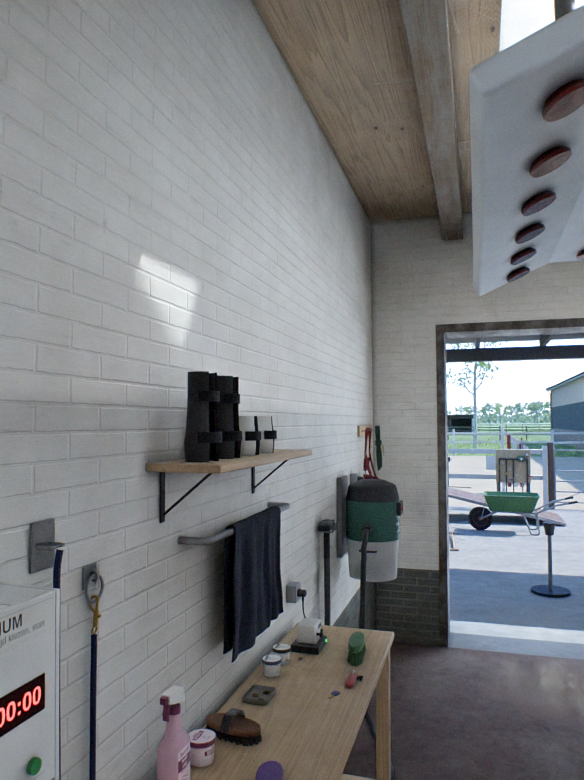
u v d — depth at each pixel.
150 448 1.625
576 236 2.796
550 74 1.306
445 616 4.878
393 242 5.184
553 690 4.037
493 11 2.511
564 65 1.292
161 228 1.705
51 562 1.225
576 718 3.642
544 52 1.252
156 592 1.637
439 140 3.238
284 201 2.836
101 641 1.391
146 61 1.637
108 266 1.452
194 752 1.617
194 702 1.838
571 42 1.237
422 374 5.049
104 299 1.434
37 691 0.970
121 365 1.499
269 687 2.089
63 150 1.295
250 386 2.359
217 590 2.021
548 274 4.791
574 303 4.721
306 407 3.133
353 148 3.818
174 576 1.737
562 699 3.901
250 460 1.737
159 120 1.702
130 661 1.505
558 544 8.890
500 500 9.810
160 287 1.694
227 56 2.194
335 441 3.763
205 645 1.923
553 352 8.085
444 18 2.238
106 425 1.432
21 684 0.938
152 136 1.663
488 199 1.914
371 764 3.177
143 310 1.604
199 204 1.947
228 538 1.930
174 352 1.766
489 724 3.591
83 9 1.366
